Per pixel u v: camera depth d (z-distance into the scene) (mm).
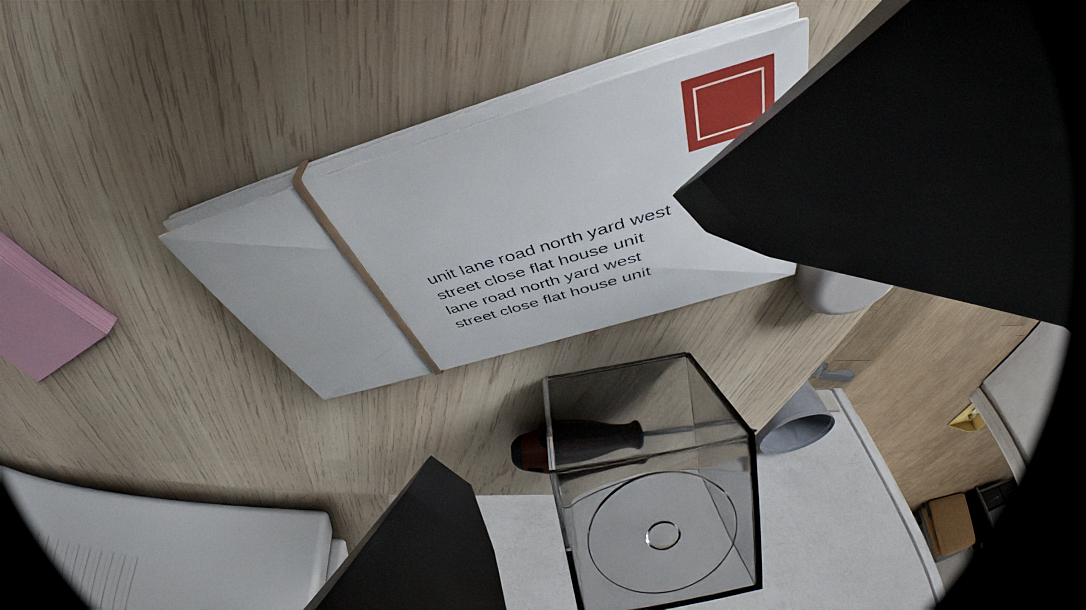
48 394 241
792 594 1178
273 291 183
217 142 157
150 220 174
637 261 188
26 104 140
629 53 145
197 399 248
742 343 251
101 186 163
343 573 52
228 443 279
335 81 148
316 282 182
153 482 375
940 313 1524
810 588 1193
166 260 187
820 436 1407
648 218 174
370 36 140
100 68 137
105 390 240
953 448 2414
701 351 252
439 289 189
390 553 60
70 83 138
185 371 232
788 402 1346
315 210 160
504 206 166
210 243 166
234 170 164
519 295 195
